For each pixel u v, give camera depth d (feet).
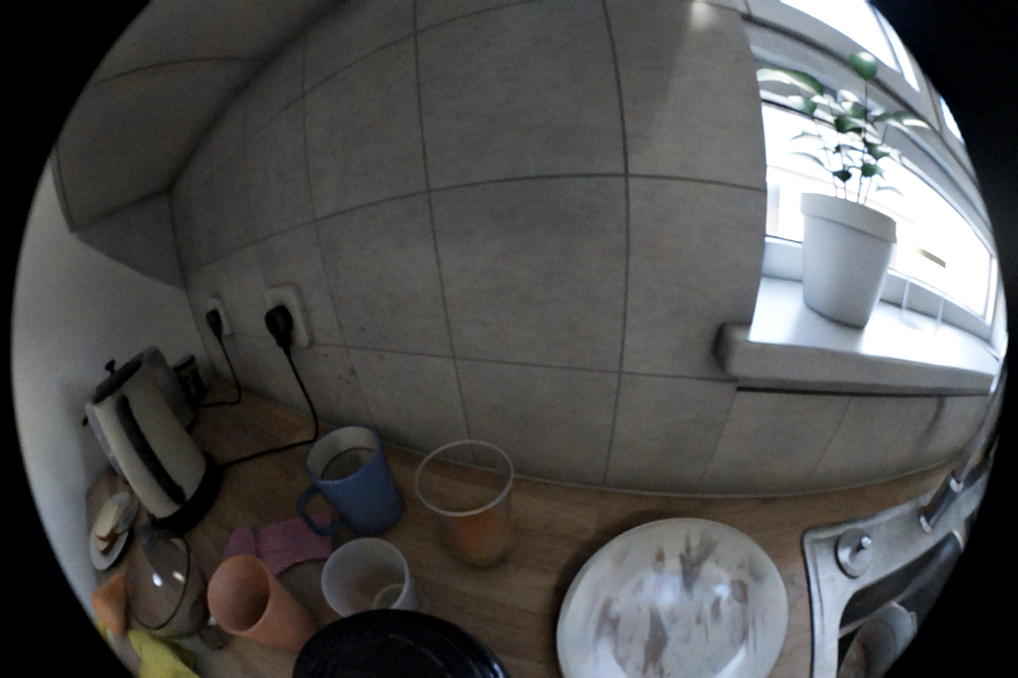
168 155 0.791
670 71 0.427
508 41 0.493
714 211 0.547
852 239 0.444
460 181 0.704
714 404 0.747
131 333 1.162
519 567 0.785
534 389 0.918
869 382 0.433
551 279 0.751
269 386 1.581
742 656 0.323
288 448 1.273
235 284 1.265
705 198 0.542
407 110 0.643
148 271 1.269
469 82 0.571
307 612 0.544
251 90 0.699
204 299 1.542
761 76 0.513
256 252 1.084
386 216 0.810
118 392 0.504
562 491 1.037
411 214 0.785
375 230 0.842
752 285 0.582
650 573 0.644
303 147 0.776
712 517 0.811
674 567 0.641
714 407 0.751
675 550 0.681
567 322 0.789
